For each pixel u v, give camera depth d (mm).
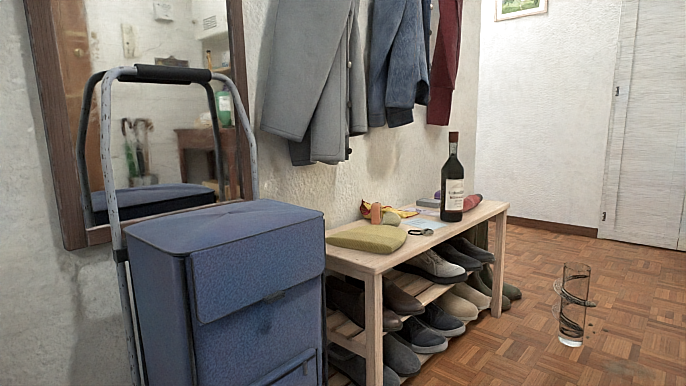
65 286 741
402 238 1067
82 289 763
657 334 1495
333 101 983
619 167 2492
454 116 1837
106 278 793
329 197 1258
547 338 1486
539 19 2685
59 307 737
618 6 2385
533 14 2694
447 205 1282
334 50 945
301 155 1080
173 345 621
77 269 753
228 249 601
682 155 2277
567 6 2563
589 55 2523
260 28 998
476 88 1981
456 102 1836
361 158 1358
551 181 2792
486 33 2939
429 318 1415
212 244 587
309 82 948
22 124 668
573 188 2704
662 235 2404
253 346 674
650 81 2330
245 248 624
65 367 756
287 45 937
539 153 2817
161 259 594
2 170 655
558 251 2416
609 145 2527
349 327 1082
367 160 1384
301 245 715
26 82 666
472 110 1974
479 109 3064
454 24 1483
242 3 953
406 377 1179
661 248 2425
